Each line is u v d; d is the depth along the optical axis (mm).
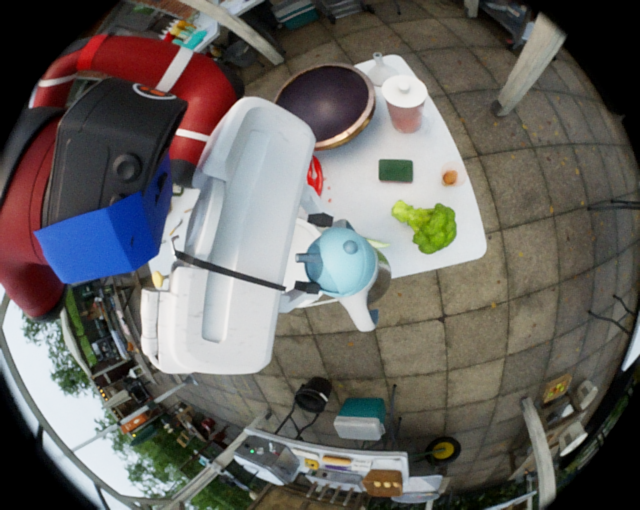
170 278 104
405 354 1366
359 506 1006
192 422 2956
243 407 2391
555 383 800
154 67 152
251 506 1032
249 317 125
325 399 1454
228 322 115
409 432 1471
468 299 1135
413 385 1380
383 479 736
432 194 500
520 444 928
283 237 138
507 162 861
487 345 1110
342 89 468
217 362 110
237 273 109
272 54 1076
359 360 1516
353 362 1540
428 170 490
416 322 1302
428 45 793
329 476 885
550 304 858
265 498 1218
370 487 768
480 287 1091
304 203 174
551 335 858
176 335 92
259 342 131
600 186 439
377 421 1244
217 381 2476
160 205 84
